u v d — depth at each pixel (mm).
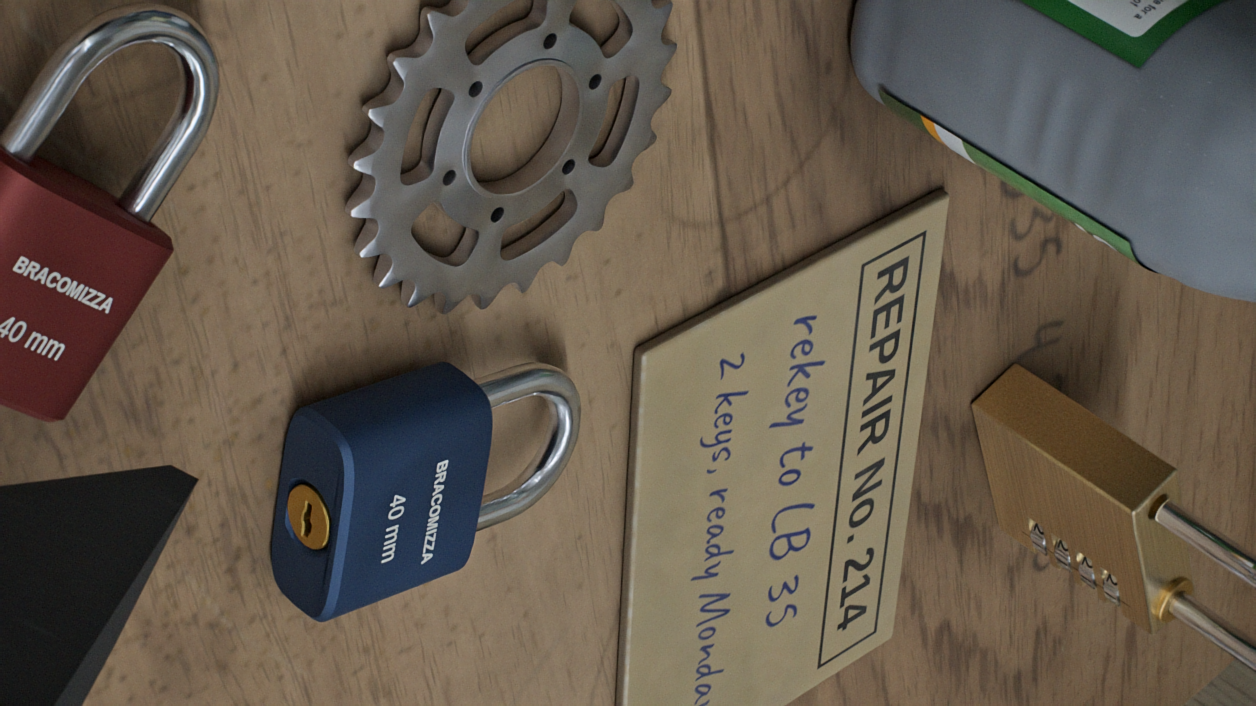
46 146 452
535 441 573
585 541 601
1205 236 526
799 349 613
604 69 526
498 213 527
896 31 562
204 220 483
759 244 592
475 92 507
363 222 509
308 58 481
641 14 525
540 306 554
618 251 562
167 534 140
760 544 640
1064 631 769
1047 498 680
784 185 588
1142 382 731
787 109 576
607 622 621
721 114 563
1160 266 539
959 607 723
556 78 525
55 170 447
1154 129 526
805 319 610
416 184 507
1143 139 527
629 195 556
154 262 453
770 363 609
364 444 512
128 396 491
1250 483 802
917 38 559
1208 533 647
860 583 677
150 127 465
